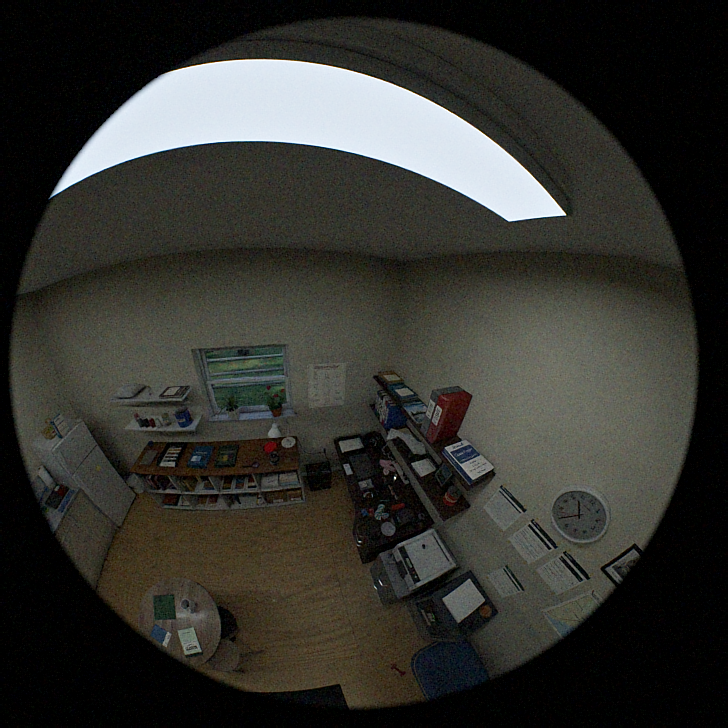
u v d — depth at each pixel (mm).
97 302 990
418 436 1790
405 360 1987
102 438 1400
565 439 588
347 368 2123
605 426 423
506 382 922
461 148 174
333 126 165
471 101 105
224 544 1497
